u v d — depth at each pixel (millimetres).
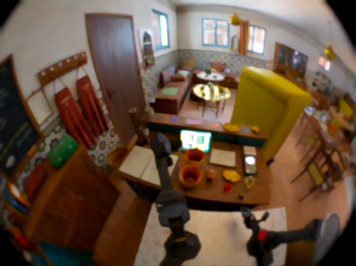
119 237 1016
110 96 1571
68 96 901
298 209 886
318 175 800
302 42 1979
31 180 475
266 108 1075
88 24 832
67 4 439
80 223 725
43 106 672
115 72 1559
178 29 3621
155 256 442
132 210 1313
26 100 479
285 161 1593
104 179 1122
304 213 777
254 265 284
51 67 644
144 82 2396
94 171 982
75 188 750
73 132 1015
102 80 1365
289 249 324
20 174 387
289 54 2481
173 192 383
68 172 696
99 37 1080
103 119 1446
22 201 272
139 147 1109
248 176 813
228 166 893
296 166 1449
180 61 4450
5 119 280
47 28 415
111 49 1346
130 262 771
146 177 875
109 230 1069
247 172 809
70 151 750
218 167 913
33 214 310
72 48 803
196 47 3918
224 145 1080
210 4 2530
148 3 1682
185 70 4080
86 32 873
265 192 679
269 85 963
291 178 1319
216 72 3813
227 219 586
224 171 852
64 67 740
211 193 759
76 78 984
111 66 1450
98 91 1337
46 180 561
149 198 1237
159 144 496
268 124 1075
